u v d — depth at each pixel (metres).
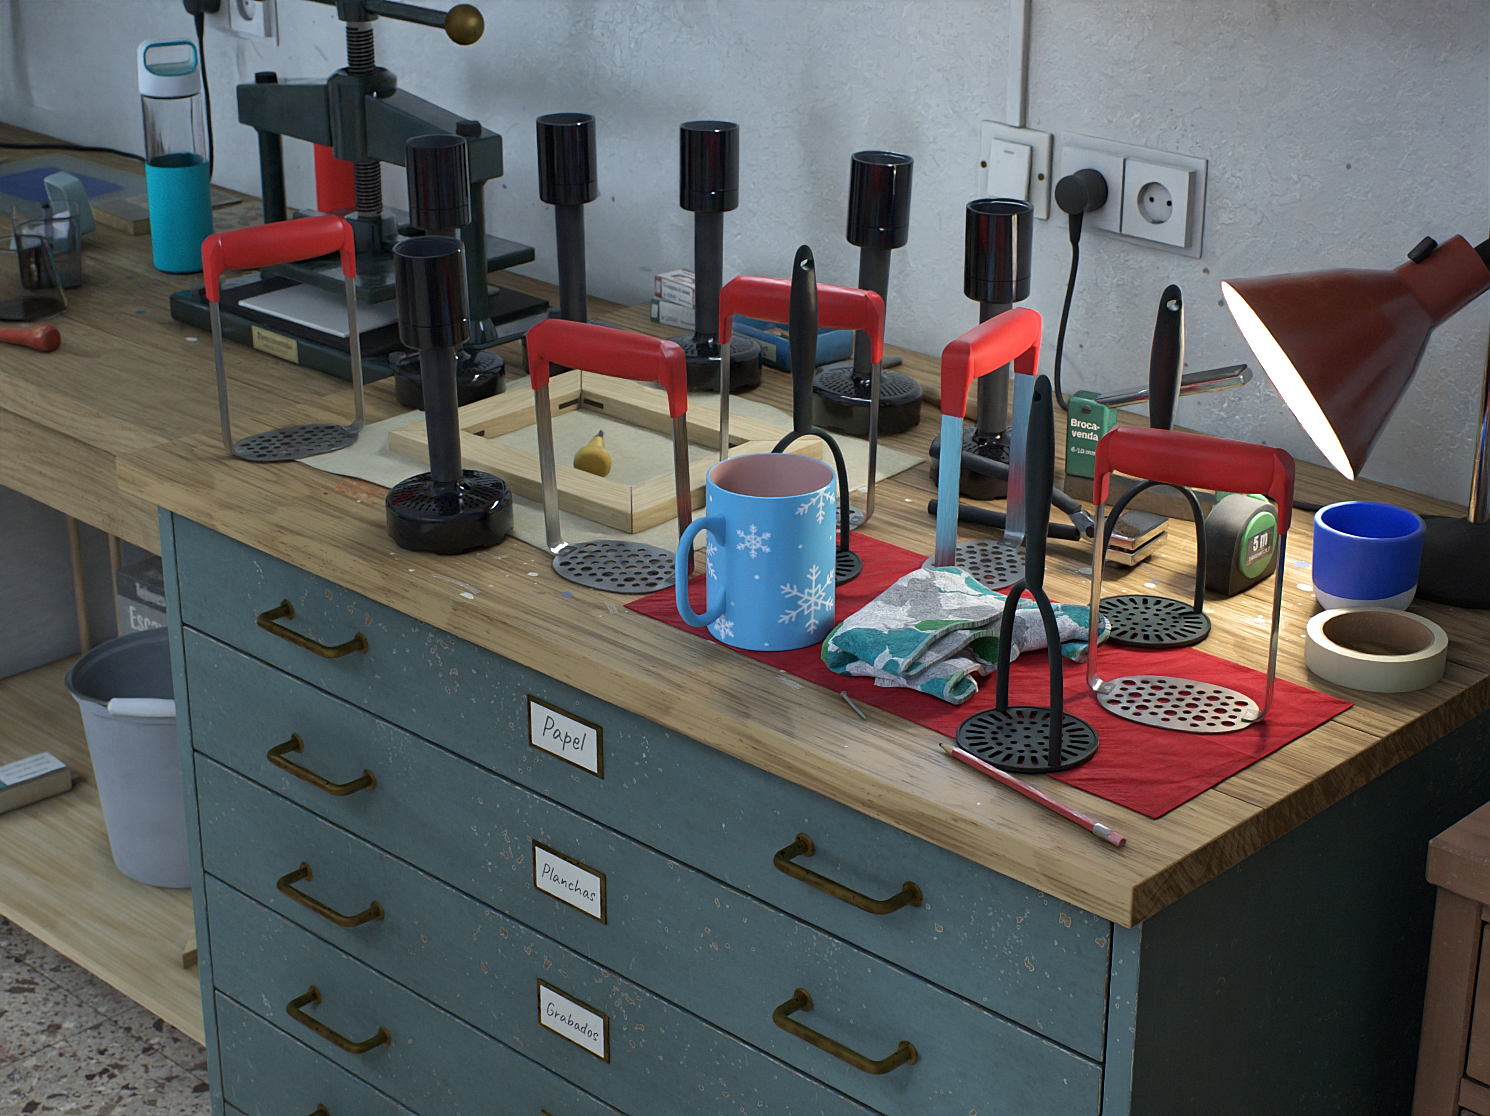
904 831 1.794
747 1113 2.001
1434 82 2.142
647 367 1.971
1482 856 1.741
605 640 1.963
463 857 2.173
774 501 1.895
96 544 3.680
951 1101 1.836
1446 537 2.069
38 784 3.274
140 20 3.411
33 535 3.604
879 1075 1.882
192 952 2.920
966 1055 1.812
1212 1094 1.796
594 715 1.998
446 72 3.010
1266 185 2.281
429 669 2.133
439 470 2.127
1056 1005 1.738
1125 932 1.677
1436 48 2.132
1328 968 1.873
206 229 2.988
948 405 1.983
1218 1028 1.777
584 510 2.183
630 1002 2.067
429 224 2.388
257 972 2.462
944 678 1.847
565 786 2.048
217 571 2.318
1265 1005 1.817
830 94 2.607
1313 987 1.864
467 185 2.397
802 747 1.800
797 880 1.886
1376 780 1.849
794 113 2.648
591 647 1.951
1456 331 2.191
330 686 2.242
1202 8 2.277
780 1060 1.962
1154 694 1.872
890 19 2.526
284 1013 2.448
